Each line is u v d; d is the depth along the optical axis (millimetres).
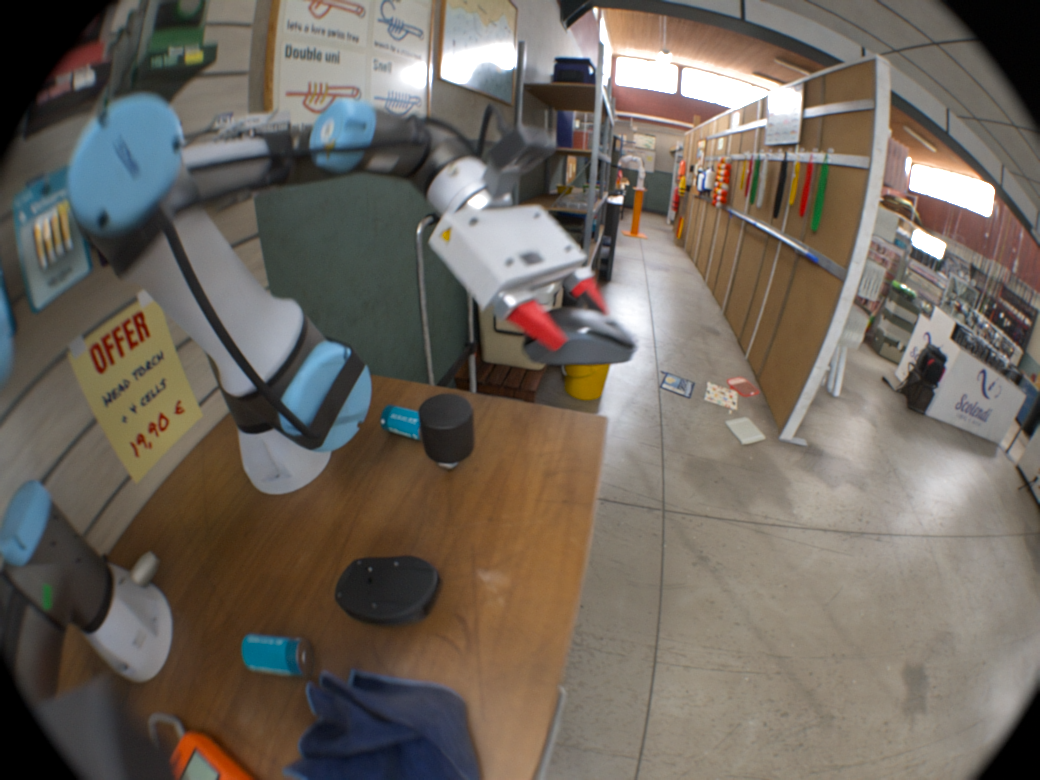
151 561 218
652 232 6532
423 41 656
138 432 305
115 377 257
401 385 559
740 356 2613
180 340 364
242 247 437
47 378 144
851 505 1427
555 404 2023
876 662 746
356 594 265
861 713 600
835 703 683
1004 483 1293
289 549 321
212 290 163
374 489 398
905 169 793
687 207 5445
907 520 1281
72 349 179
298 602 277
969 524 1115
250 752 144
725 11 1331
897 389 2411
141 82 84
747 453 1754
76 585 102
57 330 150
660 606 1132
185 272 125
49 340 140
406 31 574
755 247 2466
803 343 1685
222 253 164
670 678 914
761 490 1549
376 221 822
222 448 422
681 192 5595
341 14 371
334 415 272
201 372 416
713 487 1573
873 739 480
